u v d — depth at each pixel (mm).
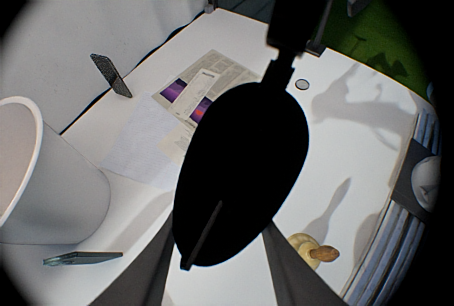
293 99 111
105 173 539
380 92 548
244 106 129
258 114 130
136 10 600
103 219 481
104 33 552
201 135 122
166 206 481
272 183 122
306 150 106
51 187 309
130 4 575
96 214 448
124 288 72
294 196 456
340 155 483
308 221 430
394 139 482
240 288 391
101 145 580
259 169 131
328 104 550
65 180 342
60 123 605
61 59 513
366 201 429
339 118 527
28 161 462
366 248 380
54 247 466
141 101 633
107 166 536
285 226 432
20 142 422
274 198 112
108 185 512
